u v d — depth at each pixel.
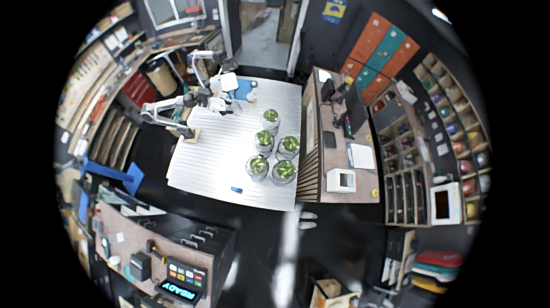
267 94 1.098
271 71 2.512
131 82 1.245
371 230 1.572
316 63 2.210
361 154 0.947
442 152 0.976
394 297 0.880
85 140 0.621
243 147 0.901
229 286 1.146
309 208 1.638
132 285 0.746
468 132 0.484
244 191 0.800
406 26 0.841
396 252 1.193
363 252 1.437
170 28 1.403
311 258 1.393
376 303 1.024
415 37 0.901
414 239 1.058
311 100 1.326
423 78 1.198
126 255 0.444
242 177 0.829
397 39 0.946
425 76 1.142
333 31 1.498
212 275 0.569
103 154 1.011
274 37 3.265
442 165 0.962
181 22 1.345
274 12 4.864
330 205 1.675
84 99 0.615
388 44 1.091
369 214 1.666
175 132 1.613
